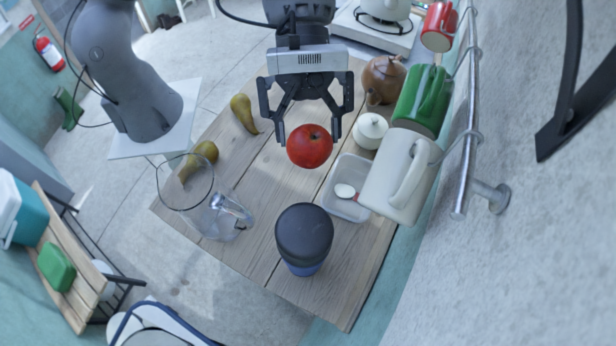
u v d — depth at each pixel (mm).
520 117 149
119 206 1490
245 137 657
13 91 1250
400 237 397
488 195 144
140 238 1386
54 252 808
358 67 776
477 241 157
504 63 202
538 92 127
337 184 581
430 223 285
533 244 93
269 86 339
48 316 653
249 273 500
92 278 846
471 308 122
